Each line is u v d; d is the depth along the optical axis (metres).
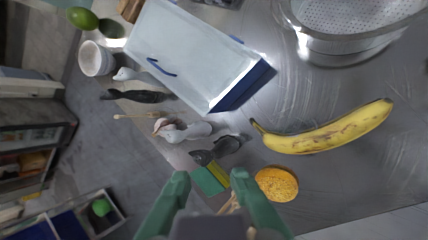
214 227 0.073
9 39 3.074
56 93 2.293
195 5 0.339
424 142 0.215
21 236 1.708
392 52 0.216
